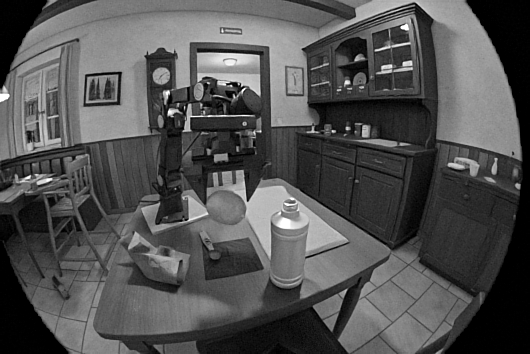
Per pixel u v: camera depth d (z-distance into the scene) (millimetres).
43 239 1340
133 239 418
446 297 758
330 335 473
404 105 1566
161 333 268
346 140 1798
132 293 353
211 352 427
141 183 2228
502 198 532
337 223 657
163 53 1862
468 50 795
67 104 1625
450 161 1197
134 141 2096
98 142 1932
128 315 290
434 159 1351
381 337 697
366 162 1611
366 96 1659
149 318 296
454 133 1135
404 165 1240
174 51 1905
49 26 1066
